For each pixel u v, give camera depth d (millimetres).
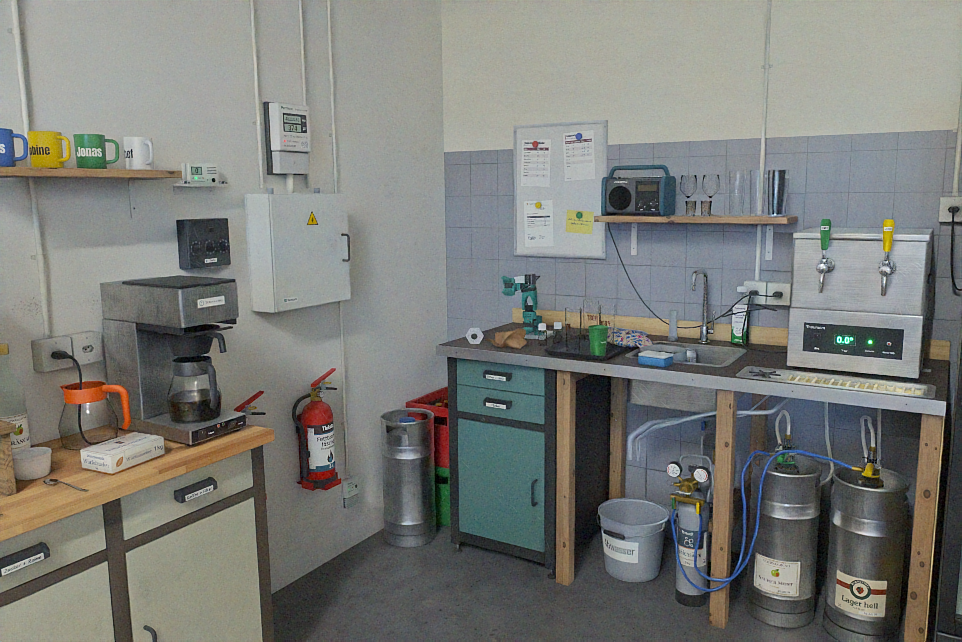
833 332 2582
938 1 2674
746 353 2949
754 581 2800
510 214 3661
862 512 2552
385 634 2734
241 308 2789
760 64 2999
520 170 3583
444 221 3852
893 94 2782
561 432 2973
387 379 3549
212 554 2182
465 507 3282
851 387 2420
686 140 3186
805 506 2678
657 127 3241
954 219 2697
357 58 3221
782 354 2924
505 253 3704
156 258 2477
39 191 2148
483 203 3729
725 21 3043
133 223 2399
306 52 2972
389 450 3358
